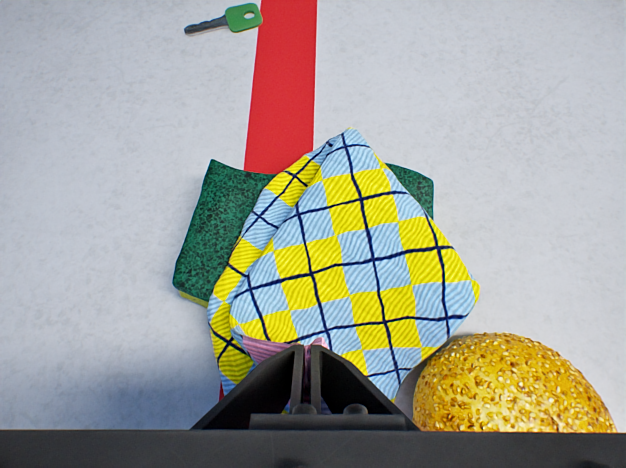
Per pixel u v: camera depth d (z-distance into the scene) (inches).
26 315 8.03
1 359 7.72
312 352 4.72
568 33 10.41
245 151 9.35
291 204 7.47
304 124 9.59
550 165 8.93
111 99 10.11
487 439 2.26
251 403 4.33
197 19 11.11
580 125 9.31
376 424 2.49
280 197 7.54
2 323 7.99
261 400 4.48
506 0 10.96
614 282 7.86
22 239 8.69
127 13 11.30
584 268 7.99
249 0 11.33
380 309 6.65
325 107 9.78
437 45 10.42
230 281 6.86
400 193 6.84
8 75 10.55
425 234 6.54
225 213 7.58
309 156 7.91
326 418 2.52
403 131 9.42
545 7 10.80
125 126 9.77
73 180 9.22
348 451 2.18
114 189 9.09
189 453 2.17
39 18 11.34
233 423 4.14
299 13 11.04
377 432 2.28
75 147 9.58
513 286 7.90
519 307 7.74
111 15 11.29
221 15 11.14
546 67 10.01
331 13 11.01
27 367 7.64
